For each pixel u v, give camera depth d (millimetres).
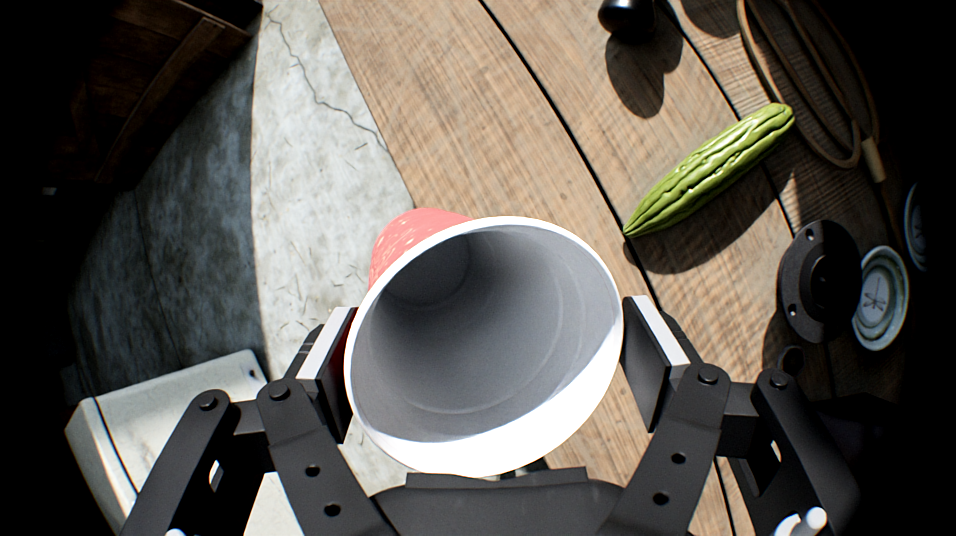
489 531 55
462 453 128
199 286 1545
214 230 1497
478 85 334
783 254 276
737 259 291
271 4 1375
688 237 301
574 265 122
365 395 111
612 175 313
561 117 321
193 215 1532
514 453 129
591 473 333
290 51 1355
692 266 302
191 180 1528
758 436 75
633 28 263
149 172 1630
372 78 357
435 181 349
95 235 1868
